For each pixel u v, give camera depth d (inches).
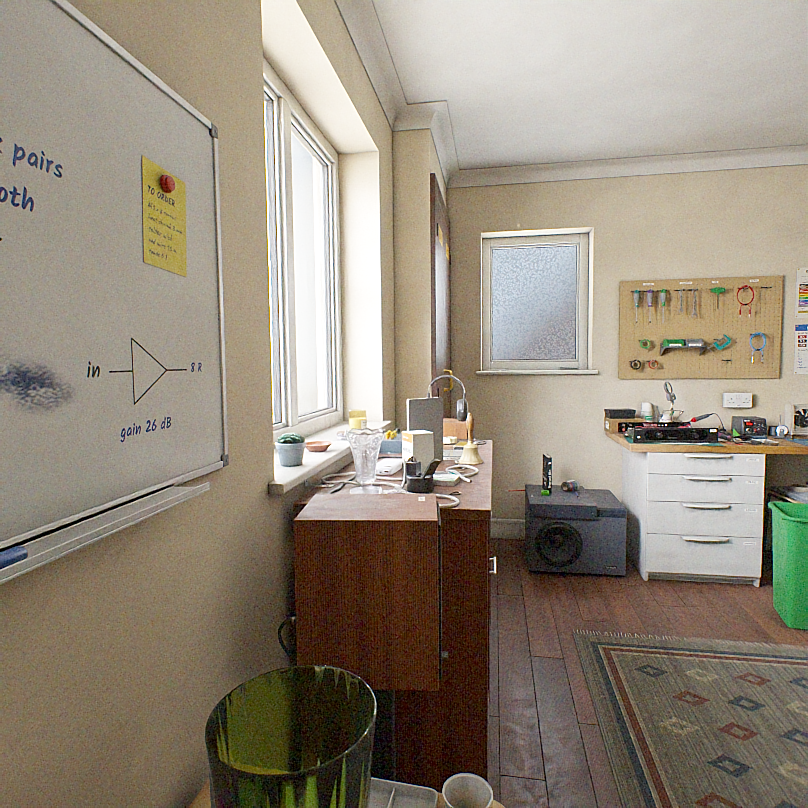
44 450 22.98
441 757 49.03
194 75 35.33
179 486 33.66
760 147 121.97
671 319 130.23
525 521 132.36
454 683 48.33
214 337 36.94
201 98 36.17
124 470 27.96
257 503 44.74
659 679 77.88
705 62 86.72
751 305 127.01
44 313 22.98
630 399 133.96
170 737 32.73
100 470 26.25
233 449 40.62
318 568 37.40
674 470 109.99
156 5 31.35
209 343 36.29
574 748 64.53
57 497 23.67
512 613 99.20
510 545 135.81
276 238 69.07
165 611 32.23
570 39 80.08
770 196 125.55
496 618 97.38
